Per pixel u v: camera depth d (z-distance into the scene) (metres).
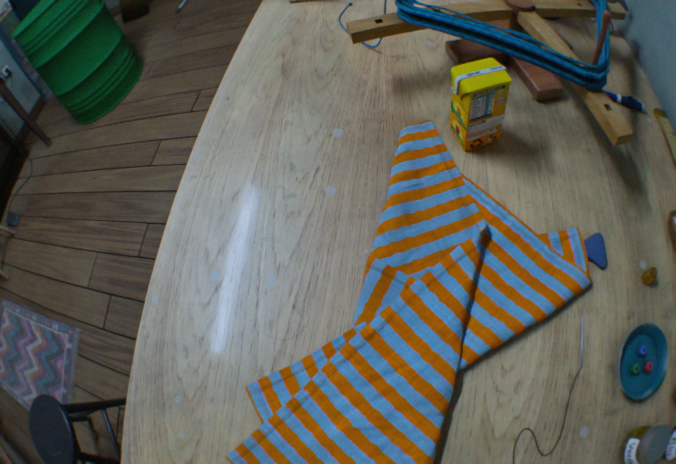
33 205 1.780
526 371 0.325
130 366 1.237
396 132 0.475
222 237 0.453
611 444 0.258
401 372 0.341
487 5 0.432
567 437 0.281
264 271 0.424
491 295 0.364
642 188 0.376
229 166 0.499
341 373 0.349
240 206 0.468
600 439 0.266
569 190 0.398
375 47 0.557
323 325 0.386
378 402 0.331
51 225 1.656
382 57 0.544
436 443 0.300
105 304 1.375
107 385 1.214
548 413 0.299
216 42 2.019
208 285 0.428
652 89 0.440
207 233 0.459
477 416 0.316
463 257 0.375
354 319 0.375
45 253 1.581
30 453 1.079
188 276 0.438
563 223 0.382
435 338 0.346
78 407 0.889
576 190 0.396
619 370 0.280
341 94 0.521
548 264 0.363
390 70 0.528
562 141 0.428
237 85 0.573
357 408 0.330
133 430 0.360
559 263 0.358
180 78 1.923
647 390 0.263
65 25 1.371
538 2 0.427
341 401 0.336
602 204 0.381
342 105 0.511
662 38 0.351
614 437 0.261
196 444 0.346
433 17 0.397
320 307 0.395
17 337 1.385
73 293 1.433
